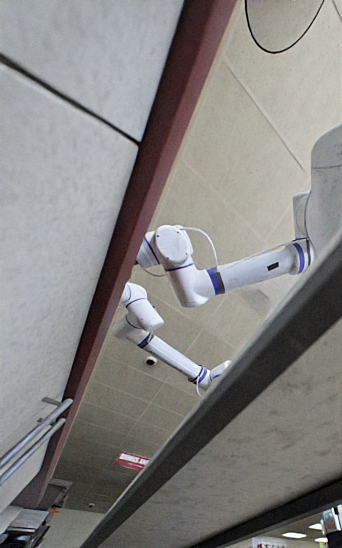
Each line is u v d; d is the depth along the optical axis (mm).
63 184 161
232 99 1295
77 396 454
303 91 1288
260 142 1420
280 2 893
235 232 1752
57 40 111
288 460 344
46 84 129
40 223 163
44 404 374
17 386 267
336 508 1620
